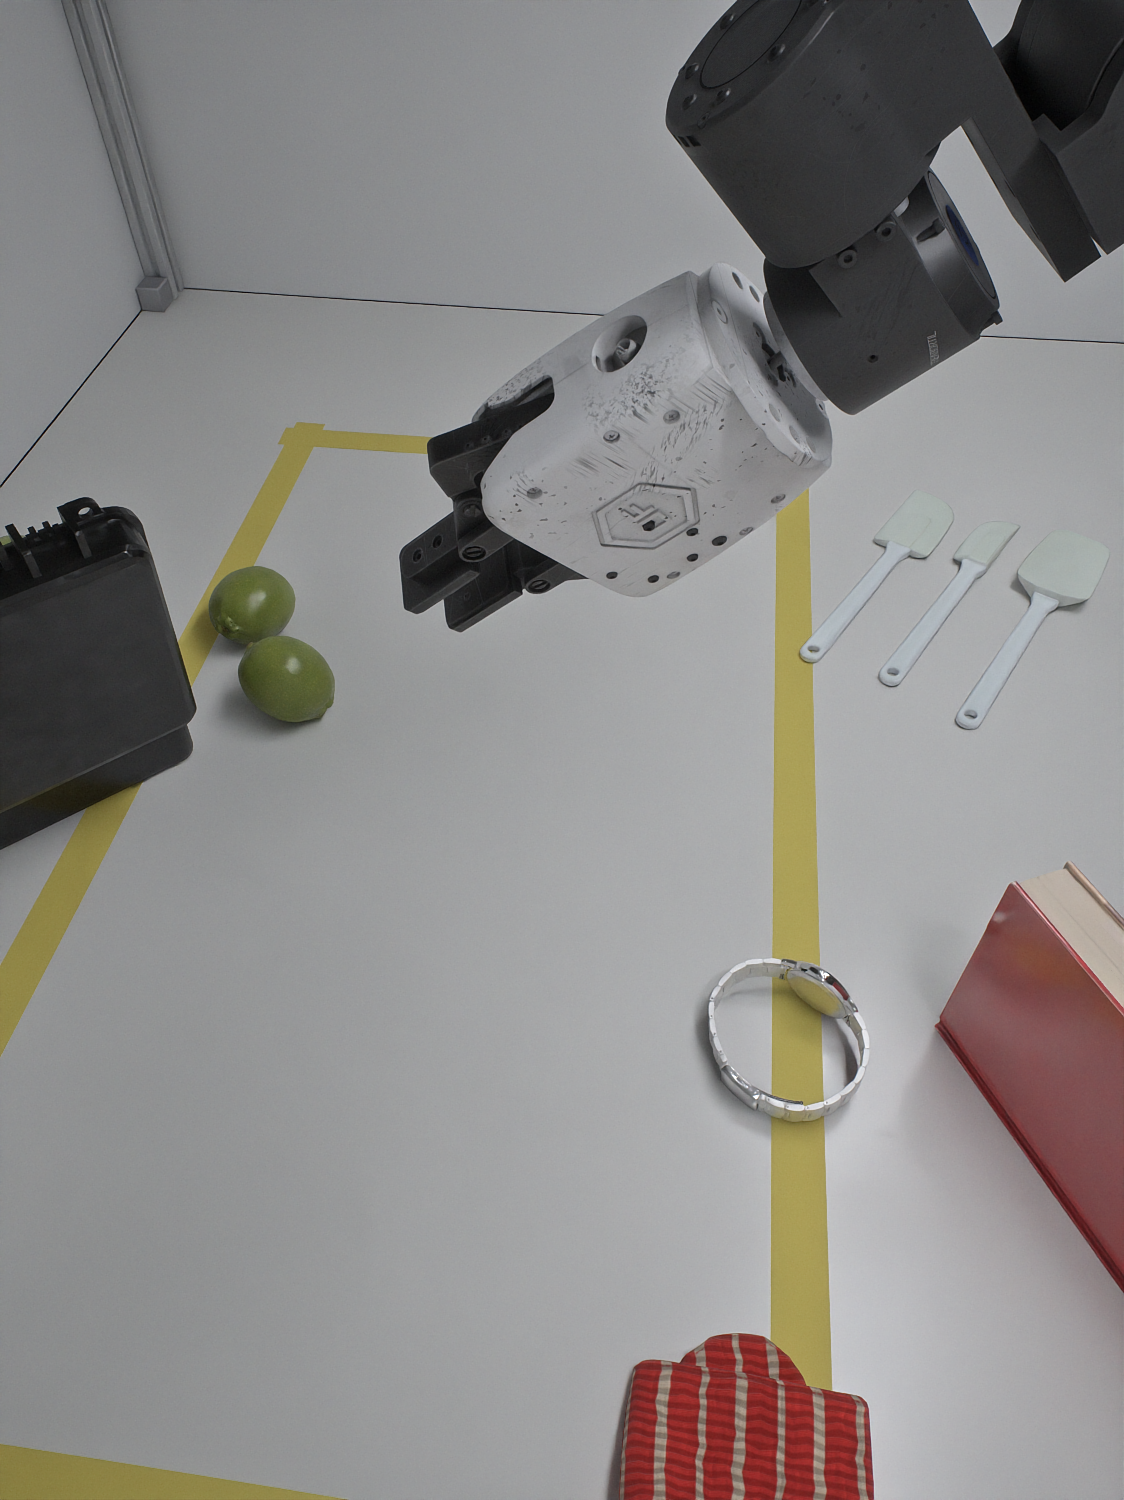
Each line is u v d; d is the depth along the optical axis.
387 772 0.791
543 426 0.367
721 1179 0.597
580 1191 0.593
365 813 0.766
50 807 0.745
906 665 0.849
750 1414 0.508
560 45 1.048
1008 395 1.119
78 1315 0.555
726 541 0.420
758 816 0.762
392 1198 0.591
